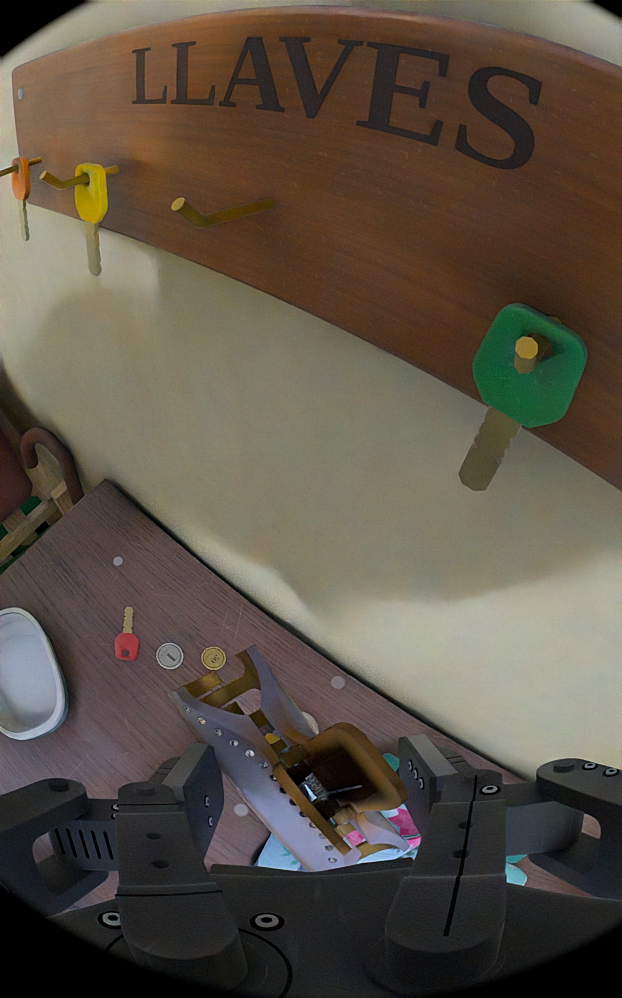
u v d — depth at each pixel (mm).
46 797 63
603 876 51
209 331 209
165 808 70
